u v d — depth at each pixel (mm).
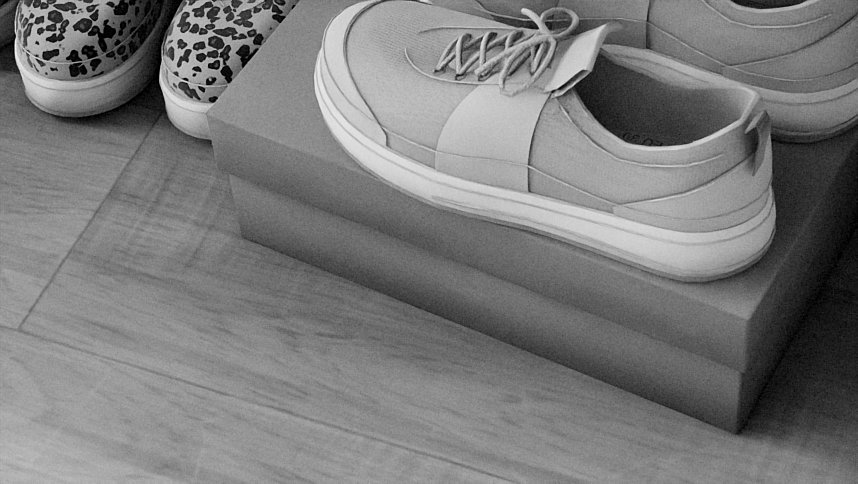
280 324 1357
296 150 1296
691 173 1153
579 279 1244
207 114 1318
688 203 1165
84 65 1446
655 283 1212
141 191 1435
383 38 1257
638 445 1282
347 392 1321
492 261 1274
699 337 1225
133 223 1418
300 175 1312
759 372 1273
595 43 1154
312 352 1341
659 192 1169
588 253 1229
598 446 1283
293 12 1367
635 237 1199
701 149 1144
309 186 1315
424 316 1353
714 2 1233
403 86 1232
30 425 1322
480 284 1305
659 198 1170
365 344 1342
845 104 1248
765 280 1208
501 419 1300
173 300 1375
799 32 1212
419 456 1288
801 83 1235
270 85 1329
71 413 1325
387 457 1289
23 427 1321
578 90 1240
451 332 1344
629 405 1300
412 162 1243
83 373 1344
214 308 1369
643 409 1297
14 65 1517
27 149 1466
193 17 1439
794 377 1304
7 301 1384
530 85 1175
